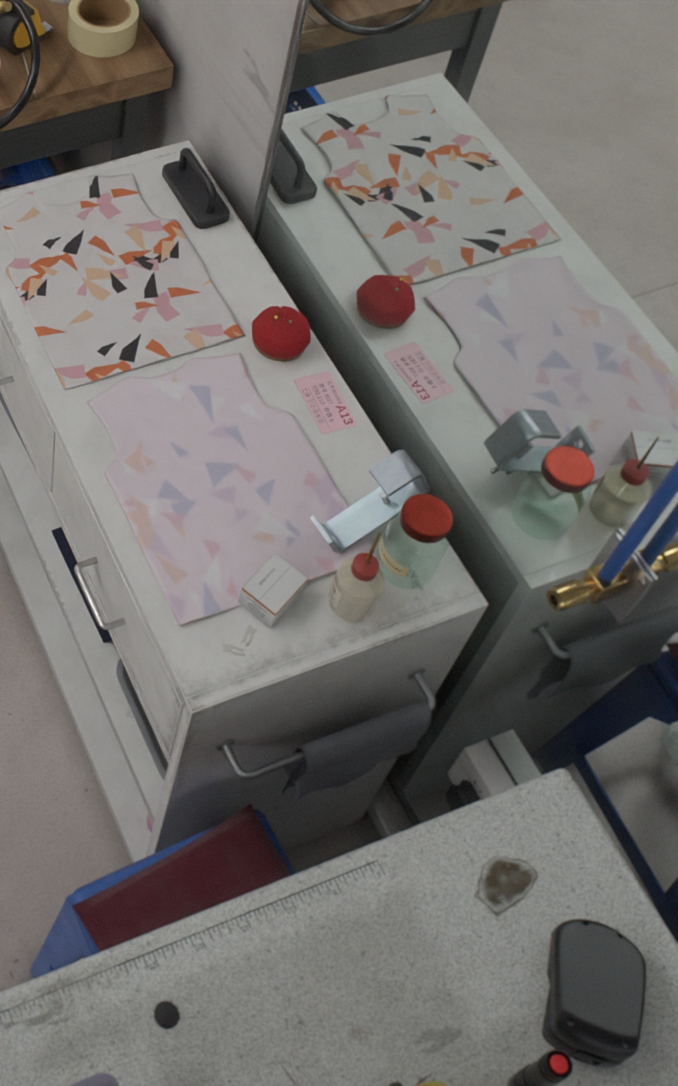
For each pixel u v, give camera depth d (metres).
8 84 2.072
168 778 1.702
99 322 1.860
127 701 1.928
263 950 1.348
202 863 1.666
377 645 1.570
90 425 1.759
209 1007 1.316
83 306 1.877
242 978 1.332
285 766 1.624
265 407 1.770
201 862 1.667
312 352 1.831
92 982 1.330
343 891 1.383
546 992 1.324
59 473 1.813
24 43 2.104
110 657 1.999
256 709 1.589
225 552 1.641
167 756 1.677
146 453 1.730
